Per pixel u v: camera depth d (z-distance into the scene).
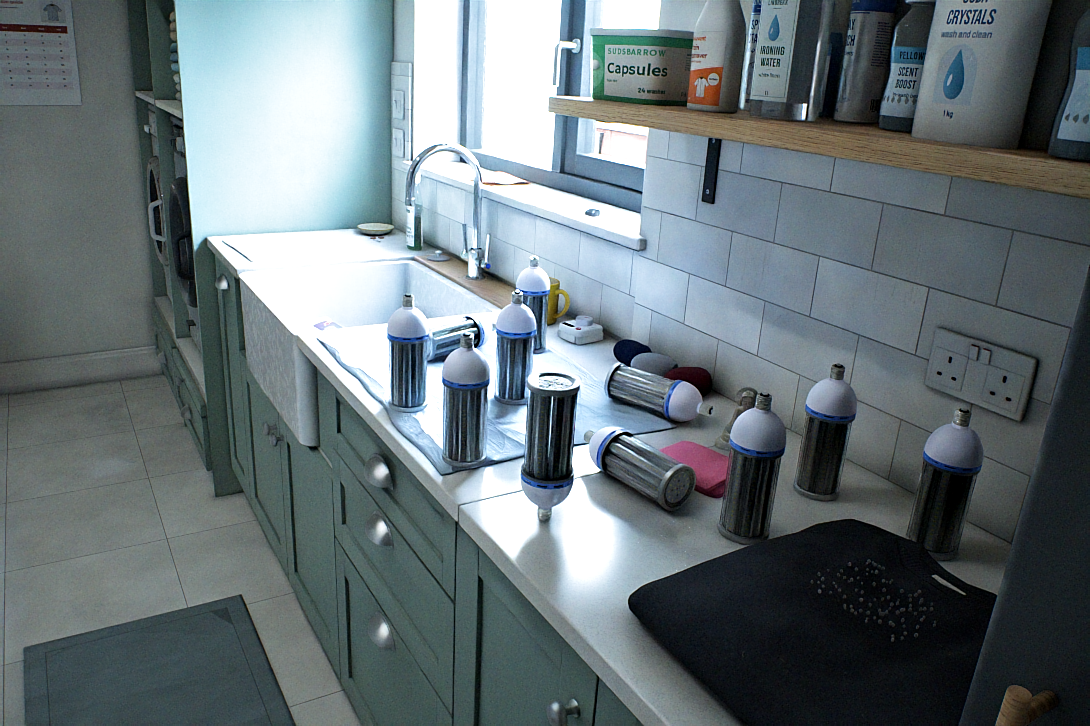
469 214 2.366
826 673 0.770
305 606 2.145
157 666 2.074
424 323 1.362
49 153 3.425
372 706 1.745
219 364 2.750
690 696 0.800
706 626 0.823
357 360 1.617
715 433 1.390
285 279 2.291
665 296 1.660
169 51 2.948
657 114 1.177
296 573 2.202
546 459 1.039
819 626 0.816
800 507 1.166
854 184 1.240
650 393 1.423
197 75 2.441
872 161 0.884
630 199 1.996
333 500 1.760
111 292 3.720
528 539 1.051
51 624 2.206
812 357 1.355
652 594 0.884
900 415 1.223
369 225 2.814
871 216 1.222
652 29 1.241
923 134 0.886
